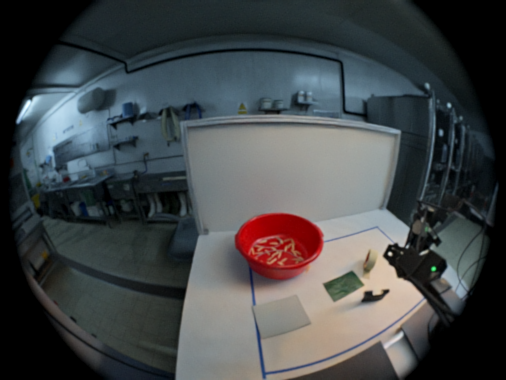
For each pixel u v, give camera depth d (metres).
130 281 1.341
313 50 2.016
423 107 1.107
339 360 0.246
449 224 1.572
